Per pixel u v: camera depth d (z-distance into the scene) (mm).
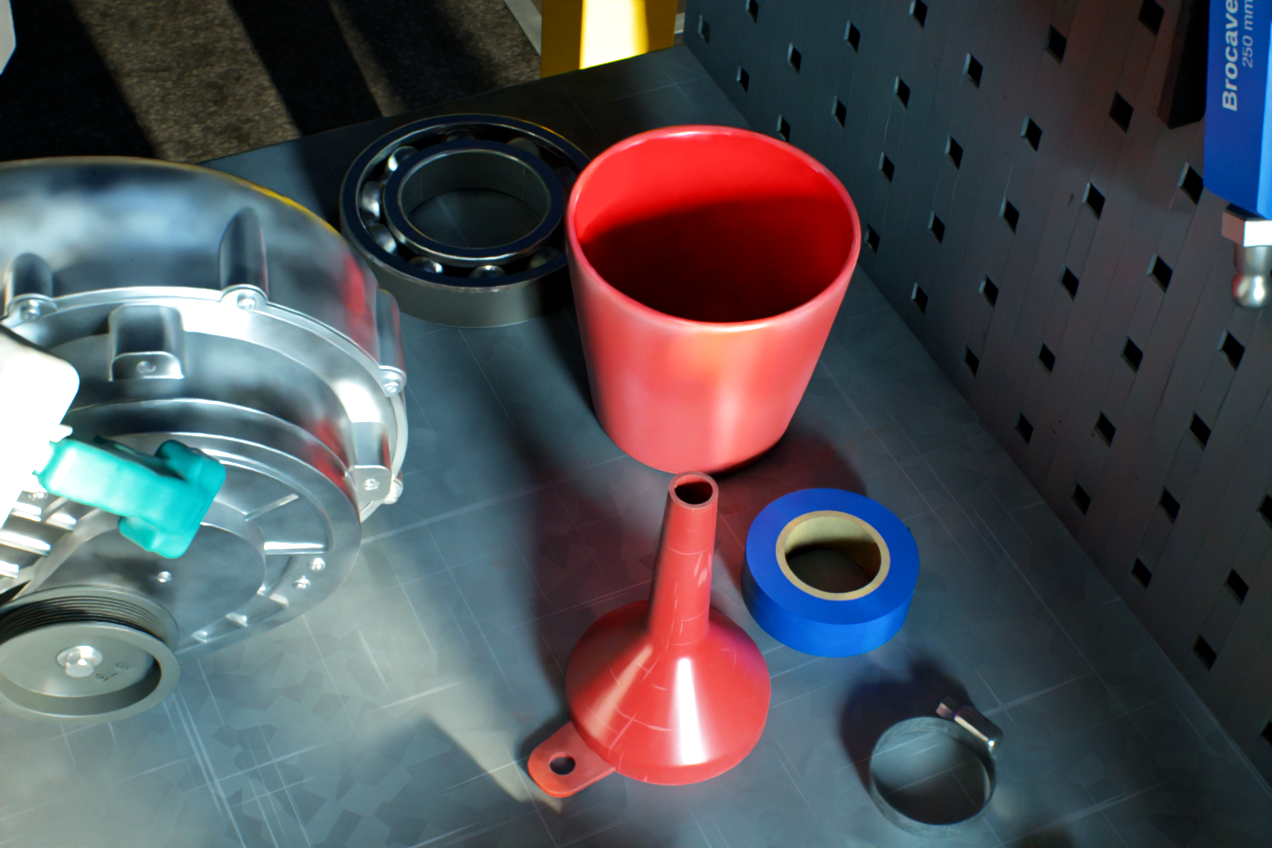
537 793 652
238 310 585
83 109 2189
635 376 701
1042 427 740
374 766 654
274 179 846
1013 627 712
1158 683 700
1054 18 659
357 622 693
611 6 1298
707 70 916
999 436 771
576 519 731
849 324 811
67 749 650
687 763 651
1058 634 711
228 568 607
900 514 744
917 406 783
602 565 718
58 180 579
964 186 741
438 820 642
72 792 640
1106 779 671
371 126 874
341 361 612
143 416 566
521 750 663
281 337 598
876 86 779
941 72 732
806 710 682
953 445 770
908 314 809
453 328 793
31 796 638
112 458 495
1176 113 584
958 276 764
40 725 656
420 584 706
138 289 572
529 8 2367
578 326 799
